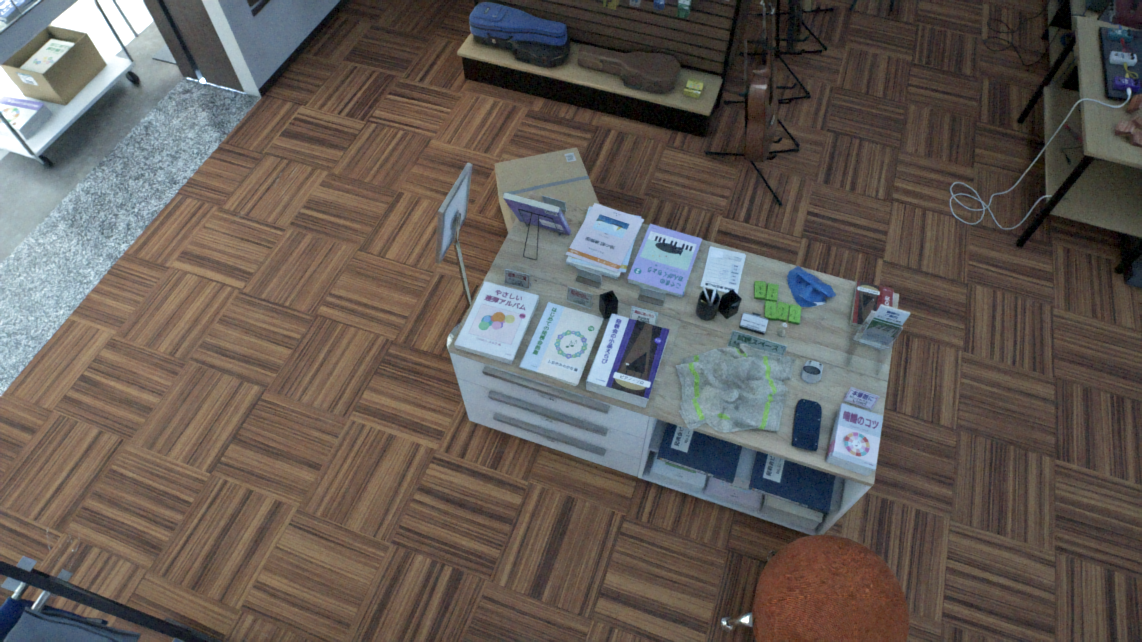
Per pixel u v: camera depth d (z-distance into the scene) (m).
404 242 3.902
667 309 2.821
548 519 3.083
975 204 4.114
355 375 3.452
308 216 3.995
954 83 4.702
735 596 2.918
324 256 3.843
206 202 4.044
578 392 2.636
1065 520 3.102
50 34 4.369
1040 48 4.931
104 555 2.964
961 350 3.573
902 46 4.908
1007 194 4.162
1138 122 3.336
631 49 4.395
